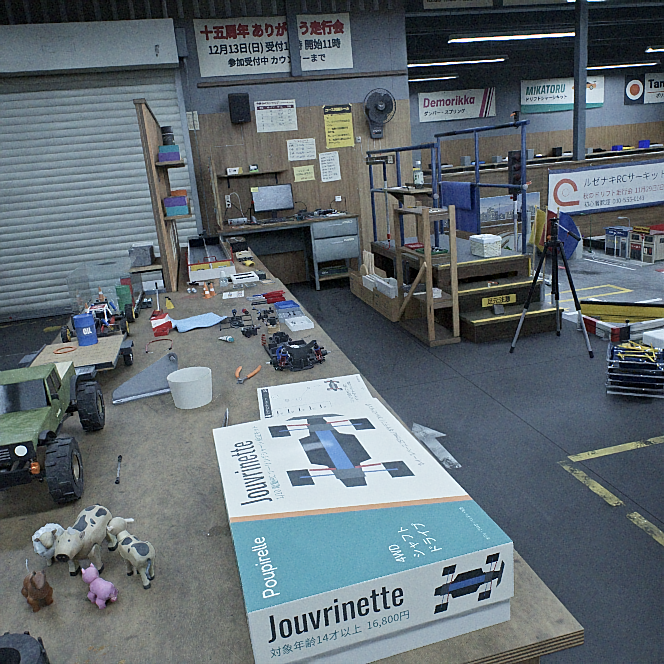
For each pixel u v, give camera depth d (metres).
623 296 4.807
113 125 5.740
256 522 0.738
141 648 0.698
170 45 5.416
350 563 0.648
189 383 1.371
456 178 6.716
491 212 6.907
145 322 2.260
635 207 7.286
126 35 5.316
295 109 6.134
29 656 0.653
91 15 5.518
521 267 4.510
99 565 0.834
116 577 0.827
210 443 1.206
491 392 3.183
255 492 0.807
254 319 2.154
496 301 4.247
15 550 0.910
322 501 0.771
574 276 5.653
